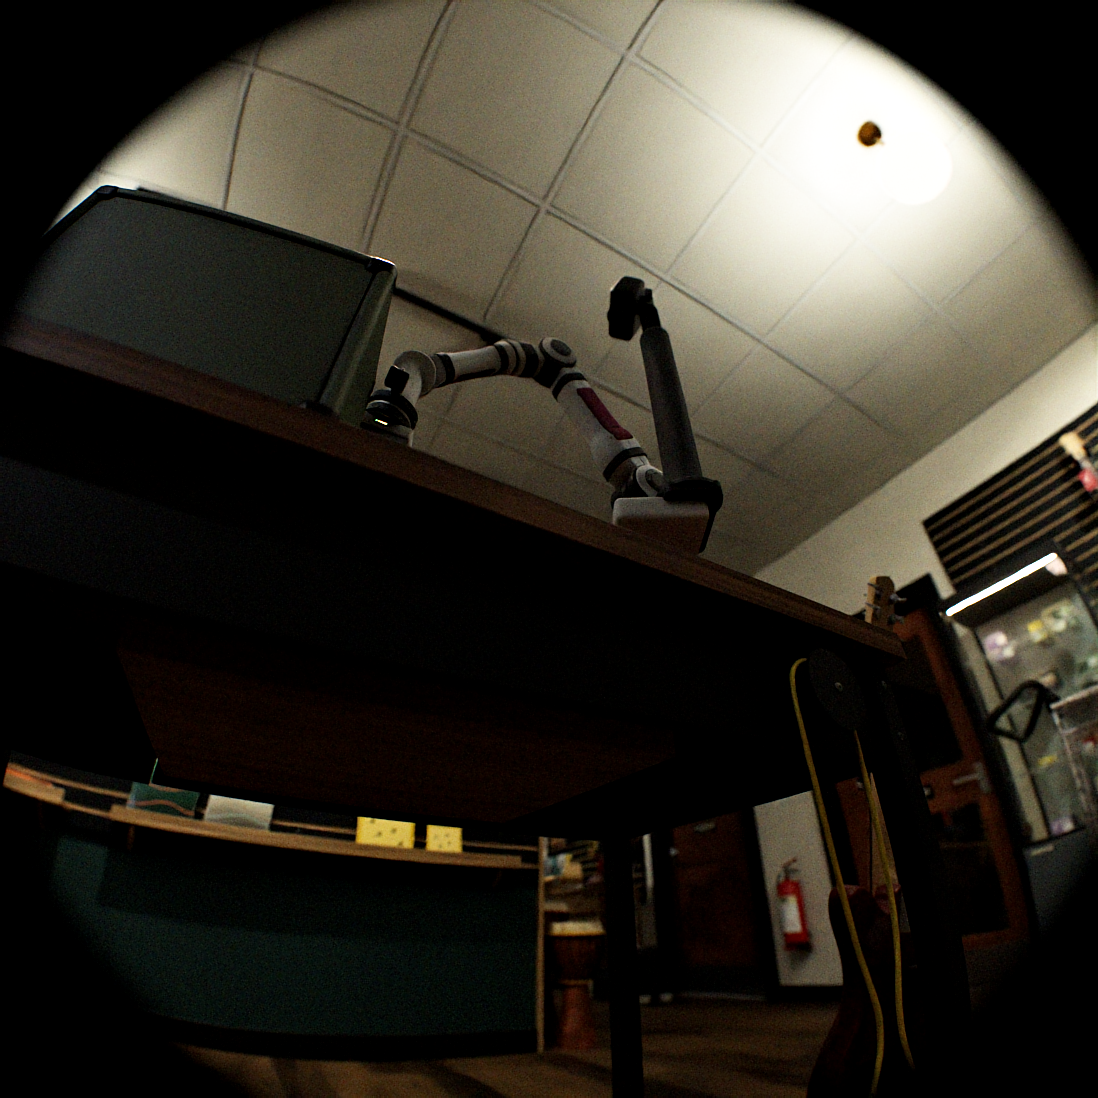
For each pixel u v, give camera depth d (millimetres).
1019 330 2457
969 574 2770
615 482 859
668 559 460
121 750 617
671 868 4234
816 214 2087
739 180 1990
